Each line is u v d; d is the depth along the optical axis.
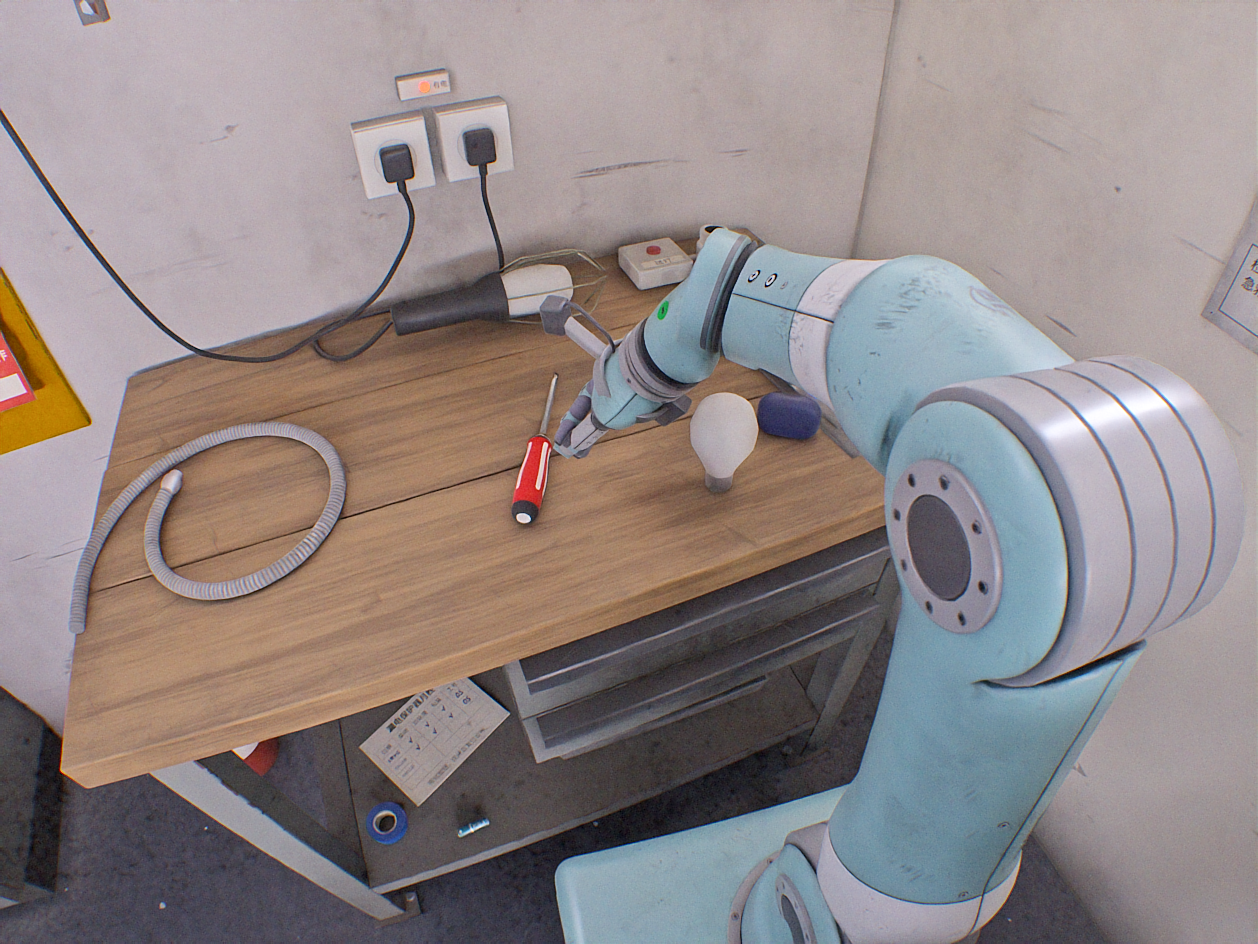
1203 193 0.584
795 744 1.239
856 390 0.229
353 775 1.031
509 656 0.561
